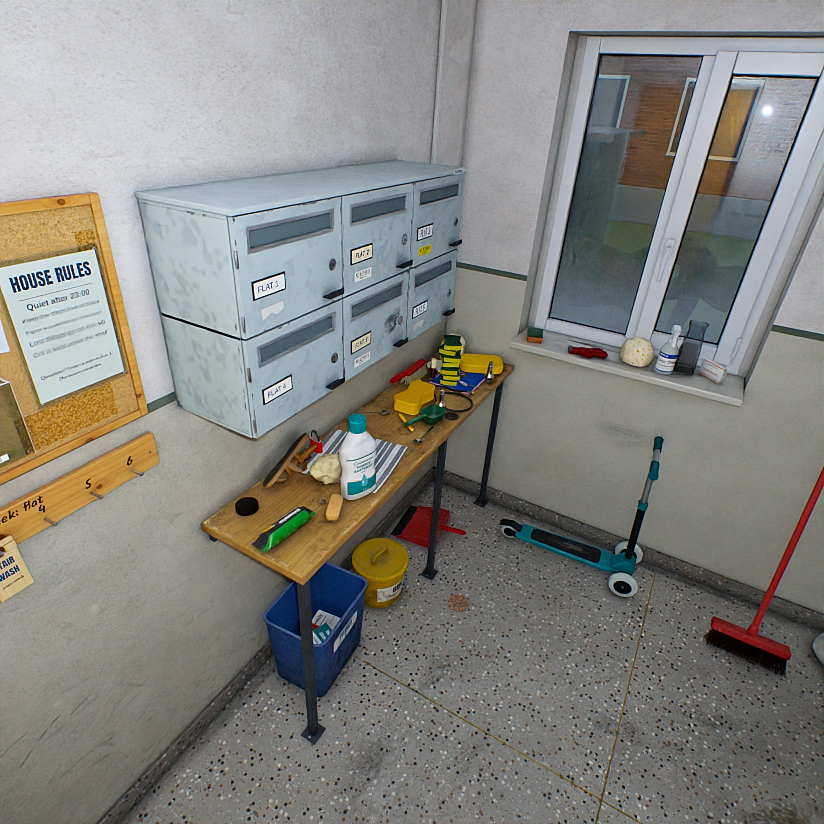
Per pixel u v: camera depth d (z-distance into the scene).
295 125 1.341
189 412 1.321
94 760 1.394
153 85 1.004
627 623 2.226
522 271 2.250
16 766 1.191
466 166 2.183
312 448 1.706
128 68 0.957
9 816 1.215
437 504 2.180
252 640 1.886
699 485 2.256
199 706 1.728
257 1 1.143
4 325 0.896
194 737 1.734
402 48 1.622
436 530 2.262
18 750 1.183
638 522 2.262
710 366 2.066
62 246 0.938
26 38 0.816
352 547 2.375
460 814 1.603
